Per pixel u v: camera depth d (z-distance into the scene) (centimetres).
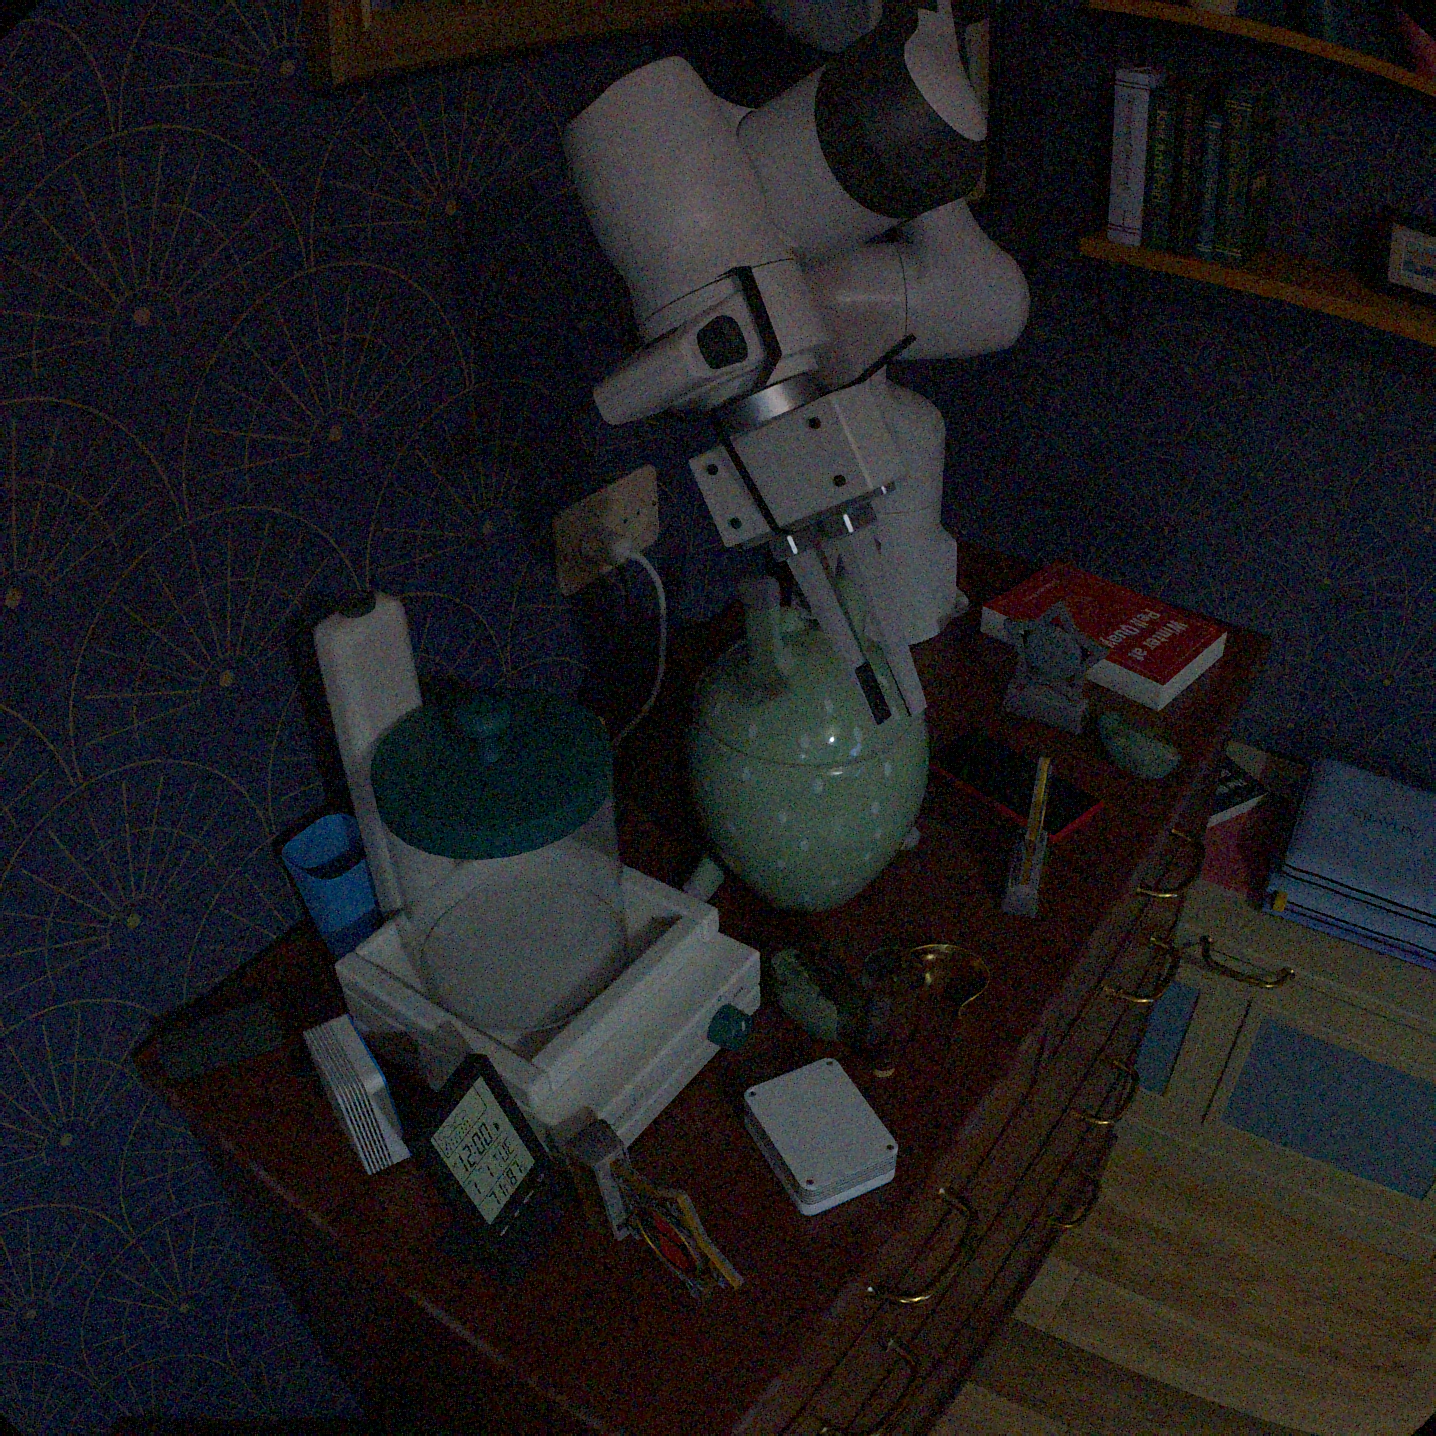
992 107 144.3
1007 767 106.6
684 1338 65.9
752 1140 77.5
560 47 87.0
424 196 82.6
